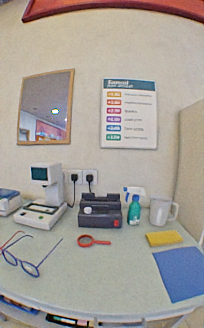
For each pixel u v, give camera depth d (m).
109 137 0.643
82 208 0.524
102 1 0.481
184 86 0.586
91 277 0.248
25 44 0.601
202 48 0.529
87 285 0.223
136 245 0.375
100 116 0.643
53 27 0.574
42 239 0.379
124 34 0.563
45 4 0.519
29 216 0.452
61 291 0.198
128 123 0.628
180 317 0.214
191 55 0.549
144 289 0.207
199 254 0.283
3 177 0.726
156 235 0.400
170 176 0.657
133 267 0.280
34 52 0.608
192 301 0.147
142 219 0.550
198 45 0.529
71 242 0.385
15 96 0.654
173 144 0.635
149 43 0.562
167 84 0.594
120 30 0.560
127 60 0.590
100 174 0.680
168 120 0.621
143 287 0.213
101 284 0.228
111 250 0.354
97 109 0.639
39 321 0.314
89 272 0.264
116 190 0.685
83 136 0.661
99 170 0.677
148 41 0.560
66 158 0.681
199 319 0.367
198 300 0.145
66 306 0.162
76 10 0.544
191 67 0.563
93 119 0.647
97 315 0.154
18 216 0.440
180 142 0.613
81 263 0.295
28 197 0.728
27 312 0.316
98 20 0.554
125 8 0.523
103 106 0.625
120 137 0.640
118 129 0.635
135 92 0.605
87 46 0.590
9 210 0.503
